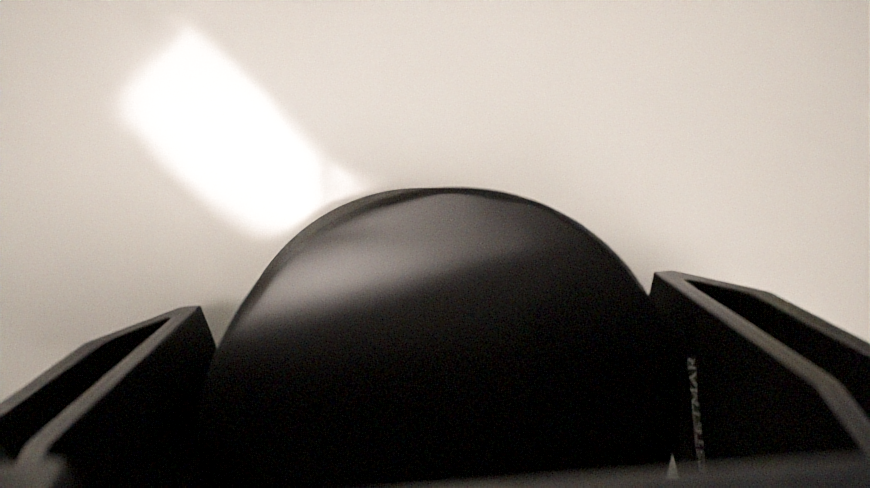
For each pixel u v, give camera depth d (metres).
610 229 0.121
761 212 0.127
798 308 0.078
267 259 0.109
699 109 0.122
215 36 0.103
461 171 0.114
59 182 0.101
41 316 0.103
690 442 0.085
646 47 0.118
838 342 0.074
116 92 0.101
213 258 0.107
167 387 0.080
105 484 0.064
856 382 0.074
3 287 0.101
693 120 0.122
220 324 0.108
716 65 0.122
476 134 0.114
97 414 0.063
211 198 0.106
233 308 0.109
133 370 0.071
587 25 0.116
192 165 0.105
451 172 0.114
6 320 0.102
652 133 0.121
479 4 0.111
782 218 0.128
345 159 0.110
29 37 0.098
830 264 0.131
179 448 0.082
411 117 0.111
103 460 0.064
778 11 0.123
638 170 0.121
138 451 0.071
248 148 0.106
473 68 0.112
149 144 0.103
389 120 0.110
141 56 0.102
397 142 0.111
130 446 0.069
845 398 0.054
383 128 0.110
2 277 0.101
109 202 0.103
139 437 0.071
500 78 0.114
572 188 0.118
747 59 0.123
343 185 0.110
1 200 0.100
